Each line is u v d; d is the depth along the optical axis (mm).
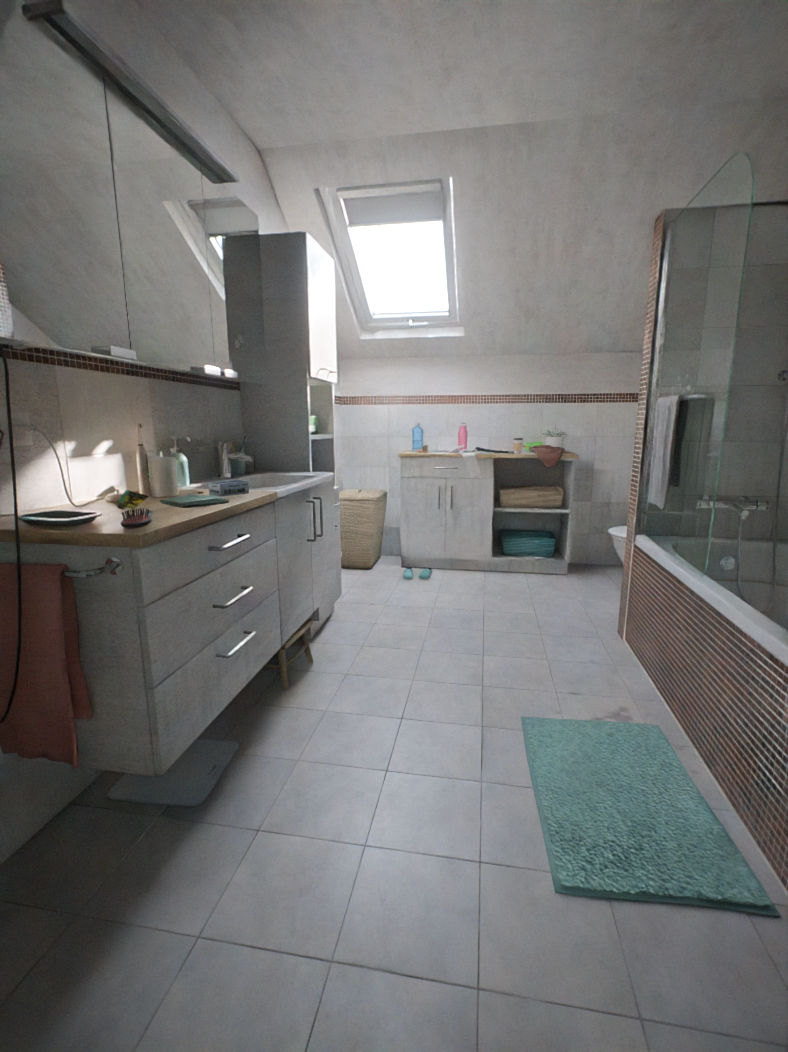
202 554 1293
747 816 1372
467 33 1797
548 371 3814
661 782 1562
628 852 1299
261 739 1791
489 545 3740
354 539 3828
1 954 1064
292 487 1853
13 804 1309
